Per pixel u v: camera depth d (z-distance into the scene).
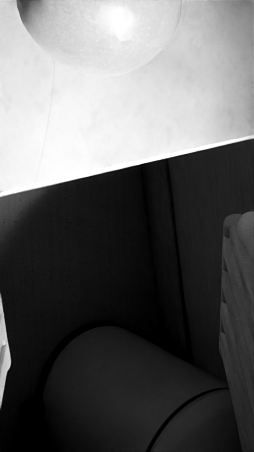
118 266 1.400
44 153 0.298
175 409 0.959
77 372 1.223
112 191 1.385
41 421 1.295
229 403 0.959
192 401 0.952
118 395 1.078
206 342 1.303
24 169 0.294
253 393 0.089
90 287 1.375
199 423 0.933
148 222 1.418
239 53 0.340
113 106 0.311
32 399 1.331
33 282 1.320
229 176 1.136
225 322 0.111
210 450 0.933
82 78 0.304
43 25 0.251
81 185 1.354
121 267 1.403
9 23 0.287
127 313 1.415
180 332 1.370
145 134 0.319
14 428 1.318
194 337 1.345
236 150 1.104
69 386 1.218
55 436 1.244
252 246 0.101
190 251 1.302
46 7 0.245
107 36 0.248
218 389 0.978
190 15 0.327
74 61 0.262
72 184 1.346
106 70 0.267
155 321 1.446
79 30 0.247
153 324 1.444
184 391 0.994
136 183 1.408
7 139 0.290
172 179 1.320
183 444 0.921
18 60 0.290
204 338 1.308
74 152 0.304
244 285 0.096
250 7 0.342
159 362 1.121
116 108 0.312
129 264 1.411
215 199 1.189
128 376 1.106
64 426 1.193
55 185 1.330
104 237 1.382
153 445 0.928
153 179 1.364
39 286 1.326
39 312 1.329
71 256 1.353
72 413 1.171
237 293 0.099
